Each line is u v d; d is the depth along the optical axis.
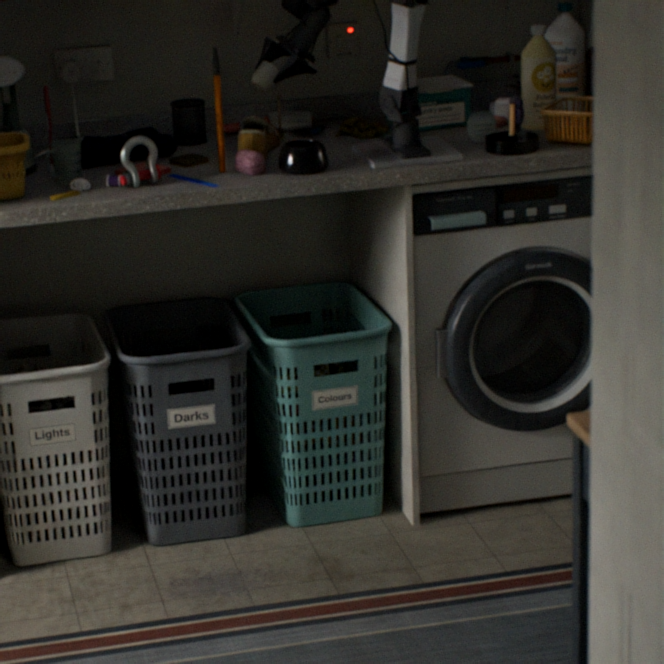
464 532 4.602
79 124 4.767
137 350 4.860
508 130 4.628
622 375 2.437
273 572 4.460
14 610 4.359
